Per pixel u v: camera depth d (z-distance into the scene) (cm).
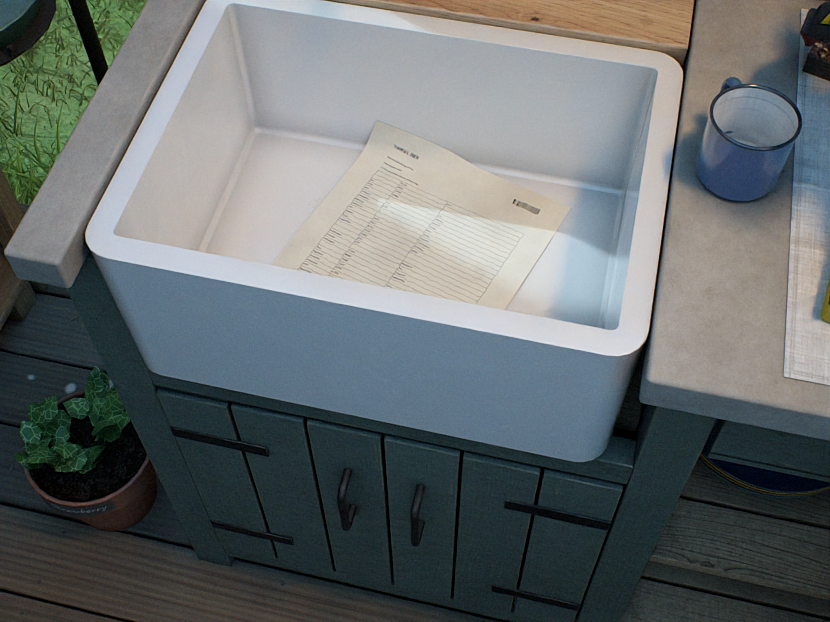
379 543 149.5
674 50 116.2
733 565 132.0
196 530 165.2
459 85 124.0
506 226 128.7
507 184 132.5
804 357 92.7
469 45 118.8
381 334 101.0
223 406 124.9
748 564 132.0
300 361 109.5
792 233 100.5
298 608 172.3
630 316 96.8
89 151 107.8
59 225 102.4
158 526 180.6
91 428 172.4
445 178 133.2
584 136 125.9
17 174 248.6
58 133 269.9
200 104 119.2
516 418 108.5
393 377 107.5
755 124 104.2
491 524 134.3
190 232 123.2
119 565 176.8
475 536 138.8
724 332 94.5
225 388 119.2
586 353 95.1
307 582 174.8
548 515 127.4
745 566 131.9
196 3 120.8
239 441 131.7
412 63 123.0
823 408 90.0
